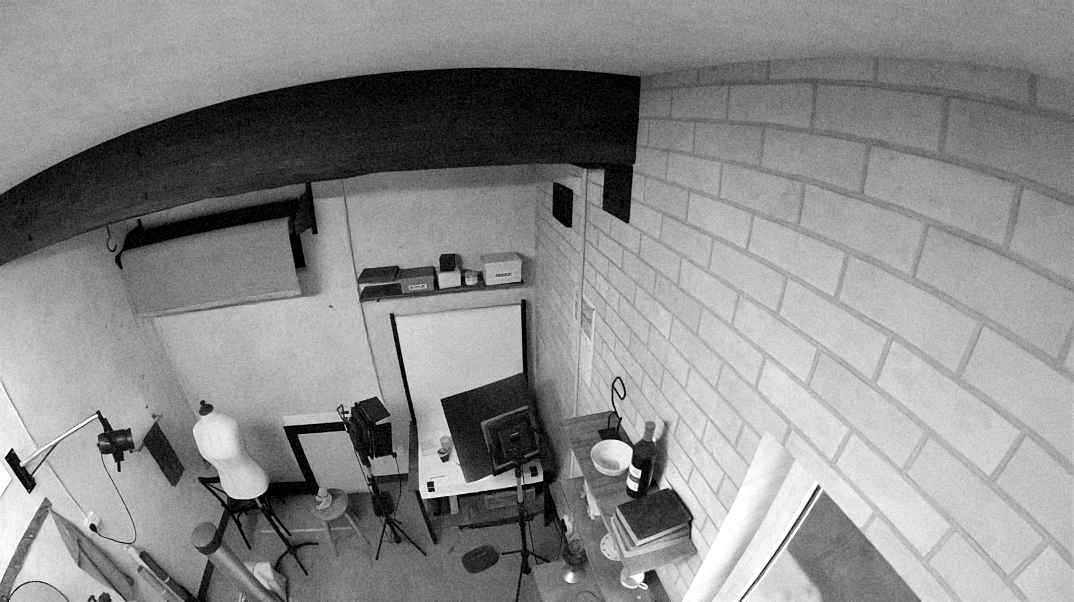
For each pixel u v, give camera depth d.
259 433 2.738
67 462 0.997
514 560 2.727
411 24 0.471
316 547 2.578
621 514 1.062
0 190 0.396
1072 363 0.201
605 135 1.125
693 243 0.956
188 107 0.670
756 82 0.645
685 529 1.036
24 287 0.814
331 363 2.690
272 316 2.403
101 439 1.089
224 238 1.792
